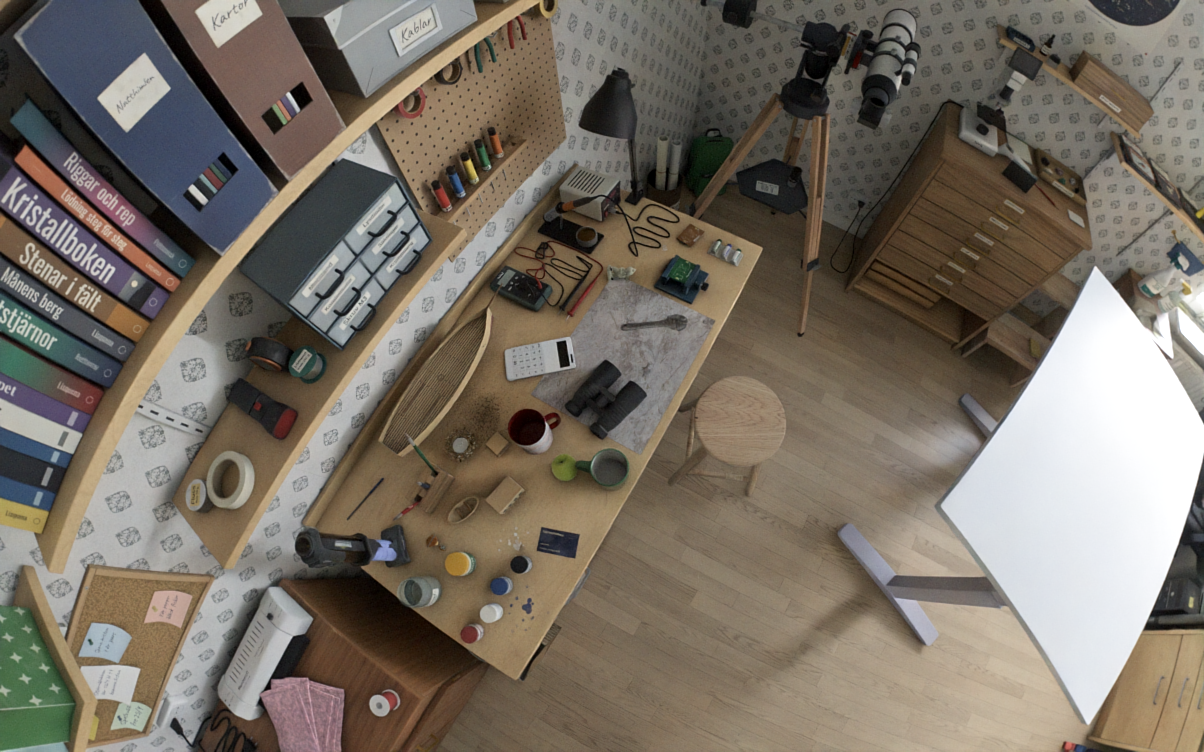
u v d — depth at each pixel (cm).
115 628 46.0
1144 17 54.9
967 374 185.9
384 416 104.3
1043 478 81.8
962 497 81.7
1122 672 116.9
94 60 14.2
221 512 54.6
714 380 188.0
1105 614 67.4
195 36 20.5
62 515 24.0
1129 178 100.4
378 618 105.2
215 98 27.2
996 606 93.5
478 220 101.7
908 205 144.1
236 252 34.8
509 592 90.0
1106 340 94.8
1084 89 83.1
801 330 189.6
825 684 141.4
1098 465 81.6
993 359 188.4
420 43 42.4
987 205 123.1
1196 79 53.6
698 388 186.9
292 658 78.8
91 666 40.3
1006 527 78.5
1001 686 132.2
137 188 35.1
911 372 187.0
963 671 137.3
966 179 120.8
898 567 156.2
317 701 75.8
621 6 104.3
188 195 30.8
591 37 102.0
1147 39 59.4
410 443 87.5
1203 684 65.5
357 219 54.9
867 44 96.5
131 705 49.4
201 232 30.4
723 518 167.1
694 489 171.6
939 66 122.4
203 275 32.9
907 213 147.2
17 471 19.9
